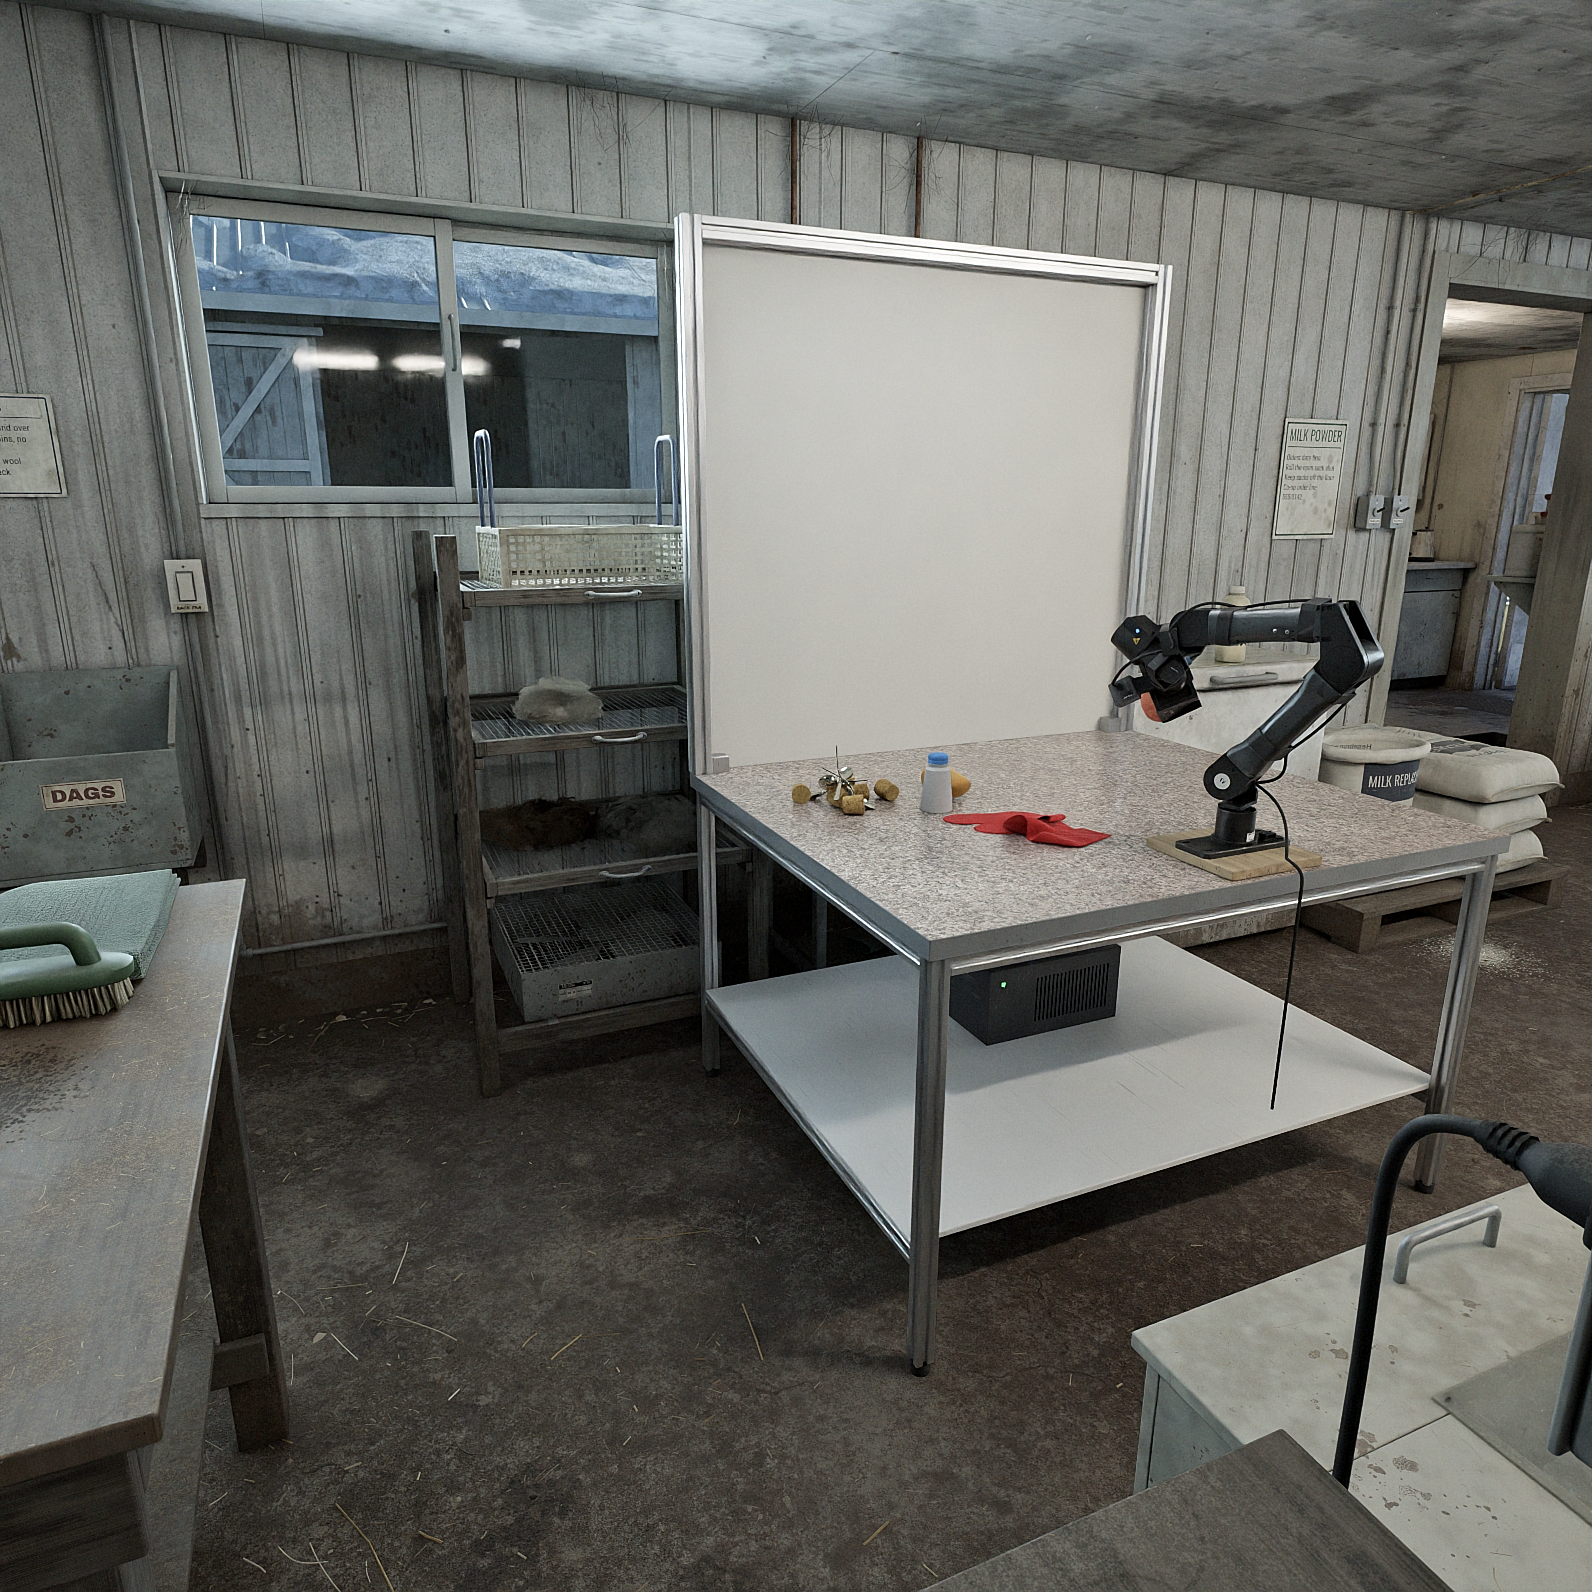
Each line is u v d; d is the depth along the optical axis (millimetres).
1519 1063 2575
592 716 2533
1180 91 2568
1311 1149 2233
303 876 2728
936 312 2315
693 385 2116
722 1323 1760
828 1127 1907
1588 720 4730
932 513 2429
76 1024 1023
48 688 2390
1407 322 3750
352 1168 2171
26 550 2333
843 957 2935
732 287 2130
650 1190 2101
